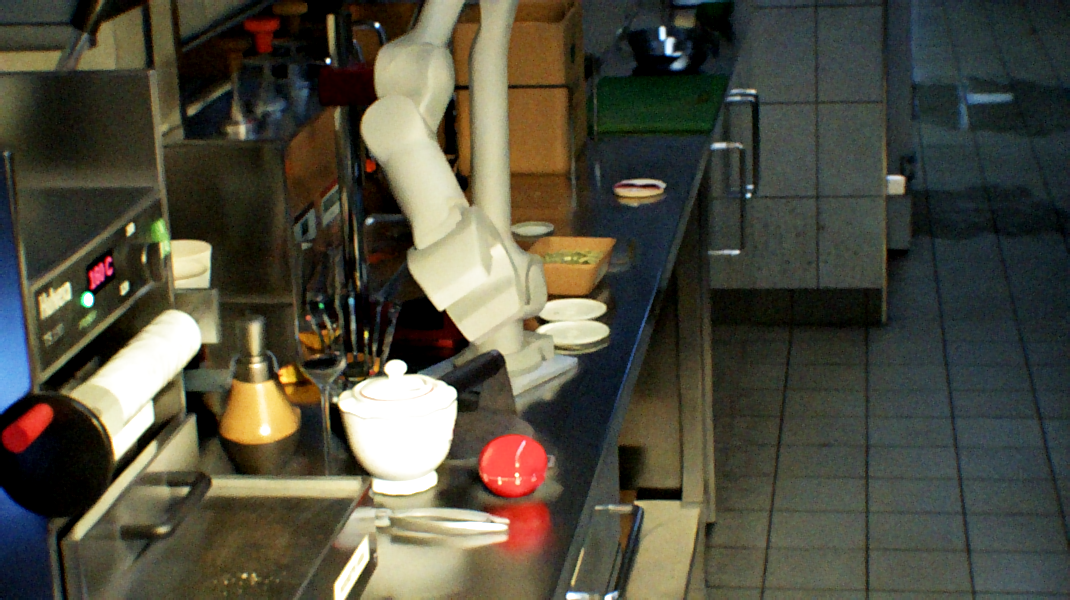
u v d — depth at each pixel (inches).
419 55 87.41
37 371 62.70
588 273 110.39
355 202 105.26
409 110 86.29
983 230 261.36
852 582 162.35
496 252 84.43
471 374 90.29
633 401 156.31
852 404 201.71
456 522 81.97
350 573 72.56
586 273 110.39
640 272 115.34
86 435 61.15
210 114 117.36
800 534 171.86
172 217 112.18
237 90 112.53
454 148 148.72
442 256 82.08
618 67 181.47
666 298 153.73
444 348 103.69
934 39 396.70
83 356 73.51
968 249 253.22
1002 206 272.48
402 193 85.24
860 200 222.22
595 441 90.00
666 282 117.78
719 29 198.50
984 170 292.27
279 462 87.01
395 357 102.66
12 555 63.94
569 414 93.47
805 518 175.09
